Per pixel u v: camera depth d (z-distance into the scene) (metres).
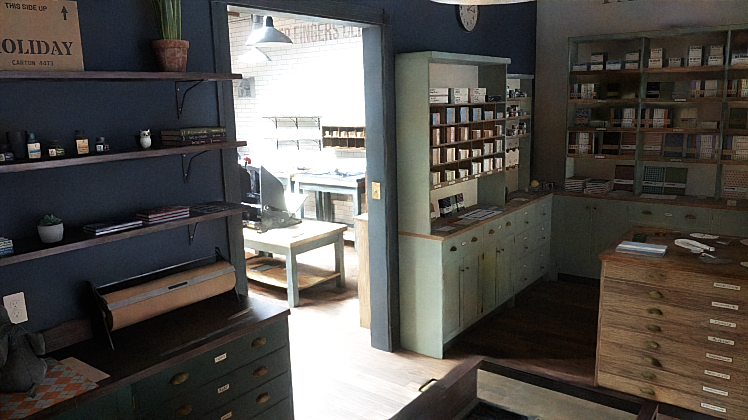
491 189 4.830
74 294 2.252
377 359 4.009
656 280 3.056
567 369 3.776
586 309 4.815
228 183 2.792
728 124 4.769
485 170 4.456
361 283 4.503
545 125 5.789
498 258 4.564
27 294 2.109
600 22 5.288
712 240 3.430
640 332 3.157
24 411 1.735
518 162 5.540
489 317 4.659
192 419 2.221
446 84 4.330
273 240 5.019
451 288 3.993
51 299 2.182
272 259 6.047
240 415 2.416
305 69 7.705
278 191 5.379
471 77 4.634
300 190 7.273
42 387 1.883
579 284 5.452
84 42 2.186
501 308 4.837
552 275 5.571
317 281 5.277
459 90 4.036
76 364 2.054
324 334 4.464
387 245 3.952
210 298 2.726
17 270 2.073
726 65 4.515
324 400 3.478
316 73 7.592
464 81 4.548
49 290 2.173
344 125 7.274
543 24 5.621
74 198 2.216
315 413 3.335
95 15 2.208
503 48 5.118
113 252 2.368
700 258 3.046
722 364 2.920
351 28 7.102
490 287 4.513
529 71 5.634
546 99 5.736
